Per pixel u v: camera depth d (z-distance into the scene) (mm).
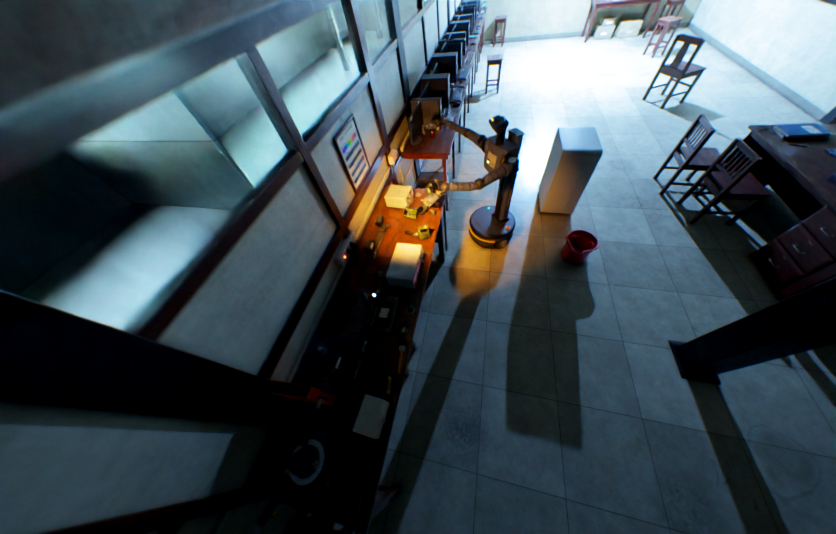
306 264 1548
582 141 2614
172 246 3706
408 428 2038
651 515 1607
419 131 2986
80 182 3916
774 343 1471
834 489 1582
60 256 3801
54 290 3446
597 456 1804
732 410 1867
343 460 1268
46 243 3666
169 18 475
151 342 807
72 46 354
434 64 3800
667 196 3181
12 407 578
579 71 5700
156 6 371
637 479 1711
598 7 6197
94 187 4063
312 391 1208
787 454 1698
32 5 210
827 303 1260
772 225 2756
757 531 1519
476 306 2599
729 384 1962
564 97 5053
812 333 1326
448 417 2051
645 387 2015
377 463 1245
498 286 2706
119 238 3973
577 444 1856
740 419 1832
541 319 2439
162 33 572
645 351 2168
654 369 2081
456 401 2112
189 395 936
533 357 2245
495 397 2096
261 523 993
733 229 2784
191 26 671
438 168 4118
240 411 1160
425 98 2941
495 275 2792
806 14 3990
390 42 2427
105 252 3806
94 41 382
